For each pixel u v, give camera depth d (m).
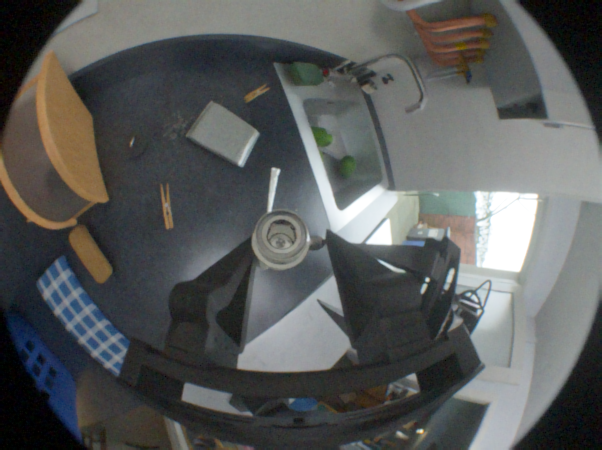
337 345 0.607
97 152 0.136
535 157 0.186
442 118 0.453
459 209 3.224
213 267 0.083
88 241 0.124
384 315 0.054
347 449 1.031
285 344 0.434
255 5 0.129
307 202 0.420
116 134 0.155
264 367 0.390
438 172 0.576
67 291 0.091
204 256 0.279
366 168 0.713
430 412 1.877
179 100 0.217
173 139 0.226
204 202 0.275
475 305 0.149
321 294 0.510
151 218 0.217
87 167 0.103
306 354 0.494
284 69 0.343
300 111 0.386
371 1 0.130
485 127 0.329
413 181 0.688
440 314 0.110
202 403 0.259
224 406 0.299
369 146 0.651
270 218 0.095
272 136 0.348
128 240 0.191
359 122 0.625
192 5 0.079
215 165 0.281
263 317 0.360
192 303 0.053
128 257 0.190
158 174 0.219
